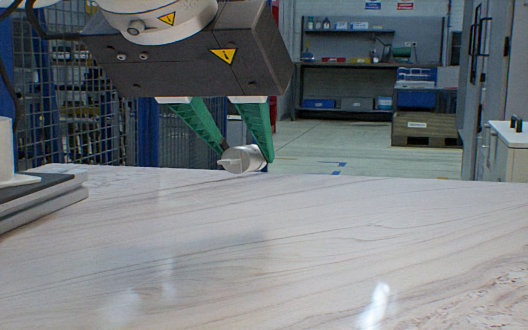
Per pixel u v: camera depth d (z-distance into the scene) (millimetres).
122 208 839
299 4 10312
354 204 883
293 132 8475
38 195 775
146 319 492
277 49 565
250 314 504
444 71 7989
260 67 557
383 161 6260
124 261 627
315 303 529
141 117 2955
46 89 2348
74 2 5386
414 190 981
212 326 481
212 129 670
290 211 837
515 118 1721
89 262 622
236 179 1045
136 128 2966
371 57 10239
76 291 547
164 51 564
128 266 612
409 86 7944
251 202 885
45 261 623
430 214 833
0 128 723
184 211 828
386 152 6848
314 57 10372
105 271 597
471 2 4479
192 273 596
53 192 807
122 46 569
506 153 1529
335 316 503
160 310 509
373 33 9864
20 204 741
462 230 759
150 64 581
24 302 521
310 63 9703
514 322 497
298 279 585
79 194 871
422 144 7502
